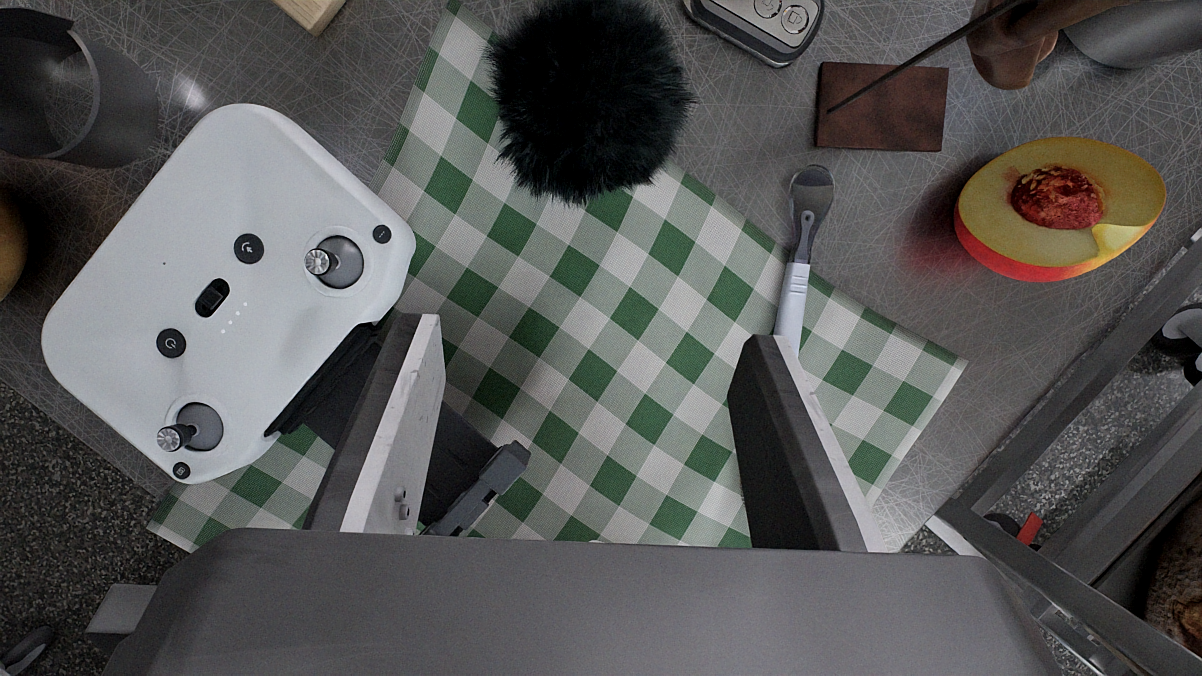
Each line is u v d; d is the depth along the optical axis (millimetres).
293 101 285
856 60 287
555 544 71
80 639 1235
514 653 62
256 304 250
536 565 69
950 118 291
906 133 288
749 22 271
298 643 61
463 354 301
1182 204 299
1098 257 245
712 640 64
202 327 251
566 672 61
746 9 270
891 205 296
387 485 94
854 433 309
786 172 293
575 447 308
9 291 275
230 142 242
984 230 265
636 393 305
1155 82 290
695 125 290
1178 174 297
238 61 282
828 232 298
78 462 1184
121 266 248
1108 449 1219
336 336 252
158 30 279
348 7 280
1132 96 291
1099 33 270
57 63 279
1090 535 1002
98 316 250
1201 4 229
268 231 246
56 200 289
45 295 295
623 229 294
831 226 297
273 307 250
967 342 306
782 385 117
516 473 261
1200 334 1077
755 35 272
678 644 64
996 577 73
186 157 242
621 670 61
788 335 291
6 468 1184
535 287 297
